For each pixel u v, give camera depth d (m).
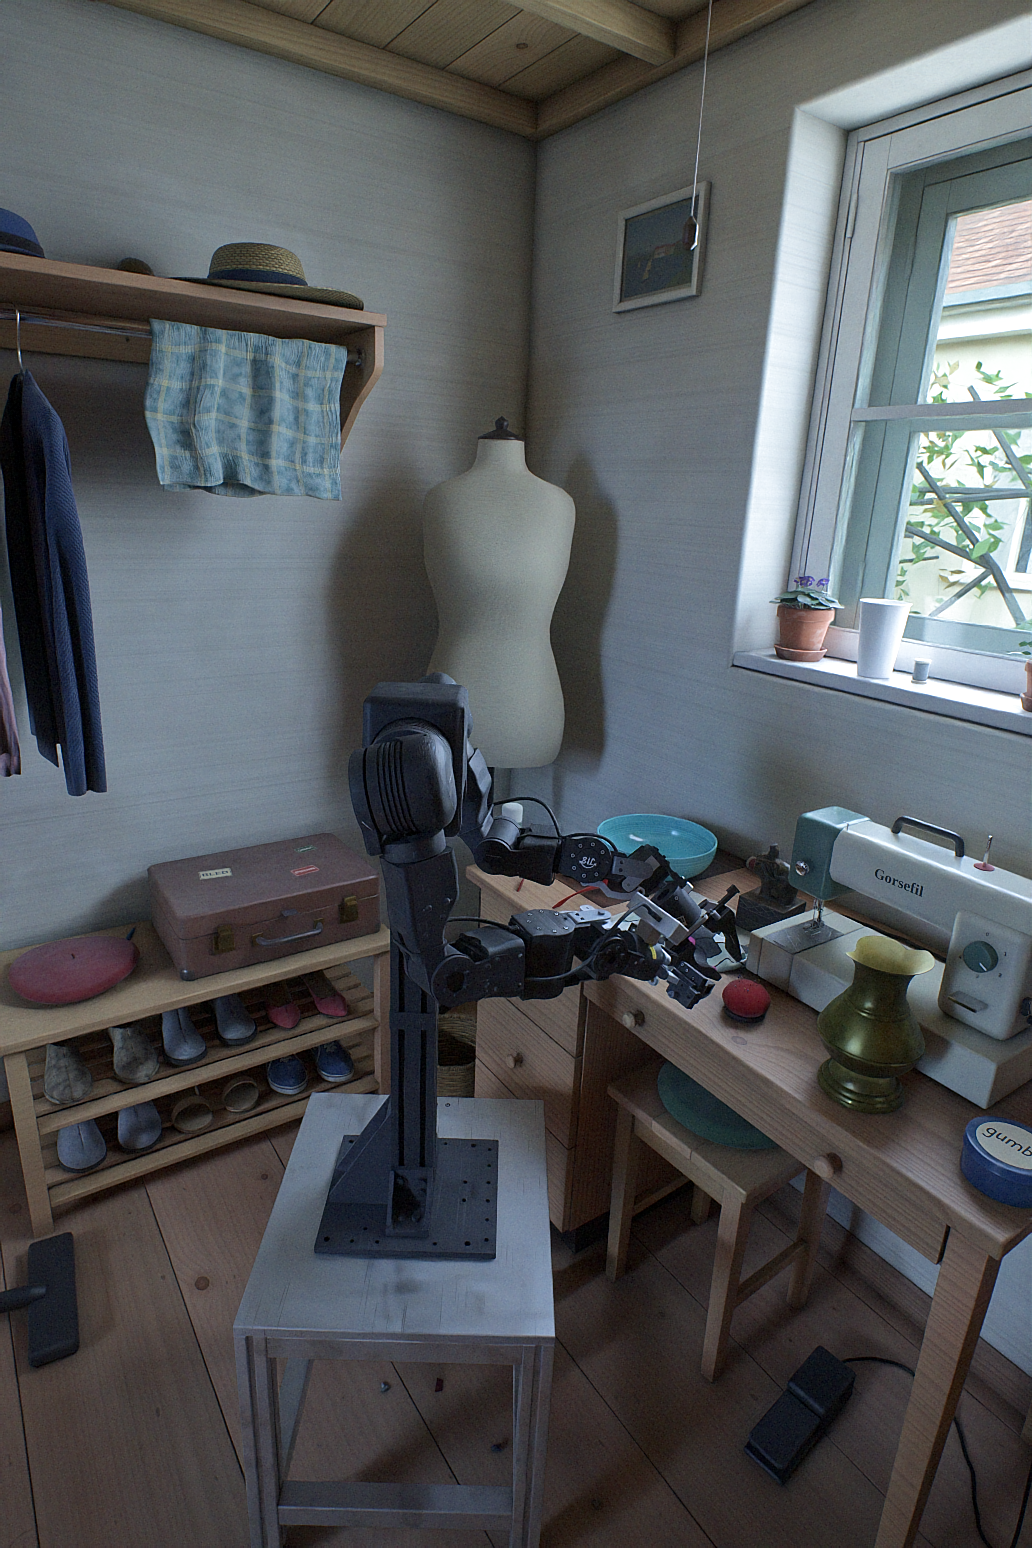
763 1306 1.657
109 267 1.672
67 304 1.580
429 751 0.880
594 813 2.266
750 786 1.809
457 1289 1.130
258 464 1.655
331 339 1.836
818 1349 1.513
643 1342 1.575
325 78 1.789
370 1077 2.151
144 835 2.018
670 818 1.858
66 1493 1.295
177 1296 1.623
